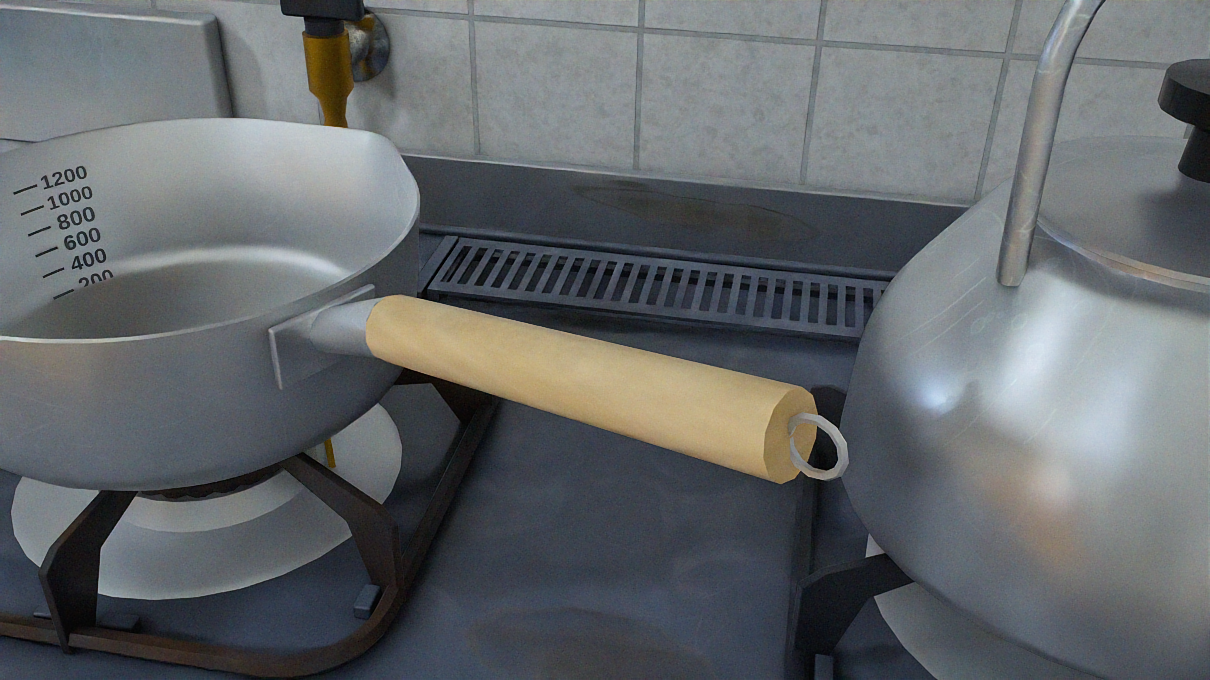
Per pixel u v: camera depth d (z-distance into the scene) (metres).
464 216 0.770
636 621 0.423
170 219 0.527
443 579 0.440
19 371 0.359
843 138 0.700
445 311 0.334
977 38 0.655
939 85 0.673
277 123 0.511
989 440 0.337
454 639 0.414
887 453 0.373
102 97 0.766
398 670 0.402
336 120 0.711
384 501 0.480
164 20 0.729
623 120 0.721
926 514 0.359
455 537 0.461
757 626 0.422
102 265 0.518
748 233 0.736
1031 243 0.337
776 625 0.423
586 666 0.404
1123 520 0.317
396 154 0.482
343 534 0.459
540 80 0.718
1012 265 0.339
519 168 0.743
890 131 0.692
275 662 0.392
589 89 0.715
